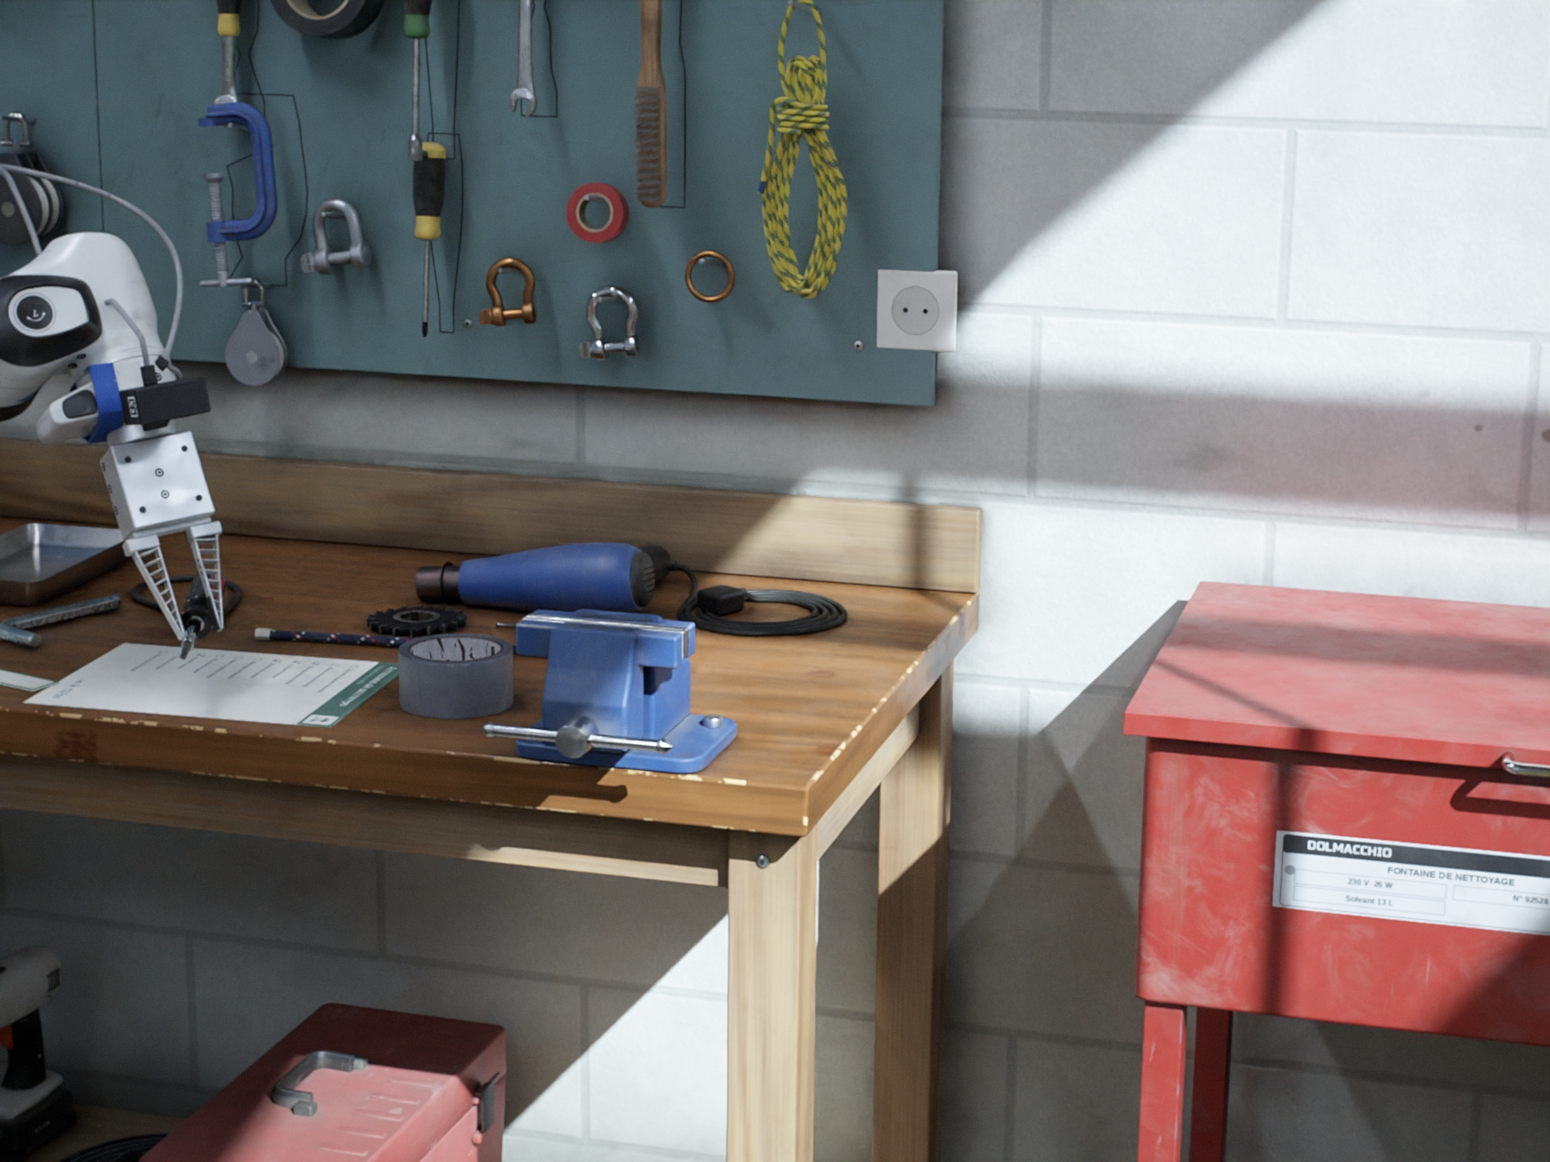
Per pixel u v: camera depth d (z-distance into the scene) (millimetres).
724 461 3070
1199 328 2896
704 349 3010
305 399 3189
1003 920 3105
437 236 3008
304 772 2498
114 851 3397
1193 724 2455
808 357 2981
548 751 2428
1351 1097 3044
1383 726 2436
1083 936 3084
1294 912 2490
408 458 3171
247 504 3215
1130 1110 3117
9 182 2632
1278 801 2470
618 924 3235
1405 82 2784
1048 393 2954
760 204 2956
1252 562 2937
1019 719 3046
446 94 3022
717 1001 3224
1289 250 2853
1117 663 3002
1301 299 2861
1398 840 2449
